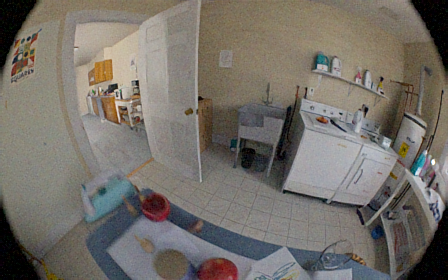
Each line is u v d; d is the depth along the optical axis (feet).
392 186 2.219
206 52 6.419
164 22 3.121
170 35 3.265
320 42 3.968
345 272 0.469
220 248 0.989
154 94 4.607
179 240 1.018
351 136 3.057
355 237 2.438
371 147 2.627
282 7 3.862
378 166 2.540
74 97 2.270
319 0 2.713
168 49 3.546
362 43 2.830
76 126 2.551
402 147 1.911
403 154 1.838
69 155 2.410
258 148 7.522
